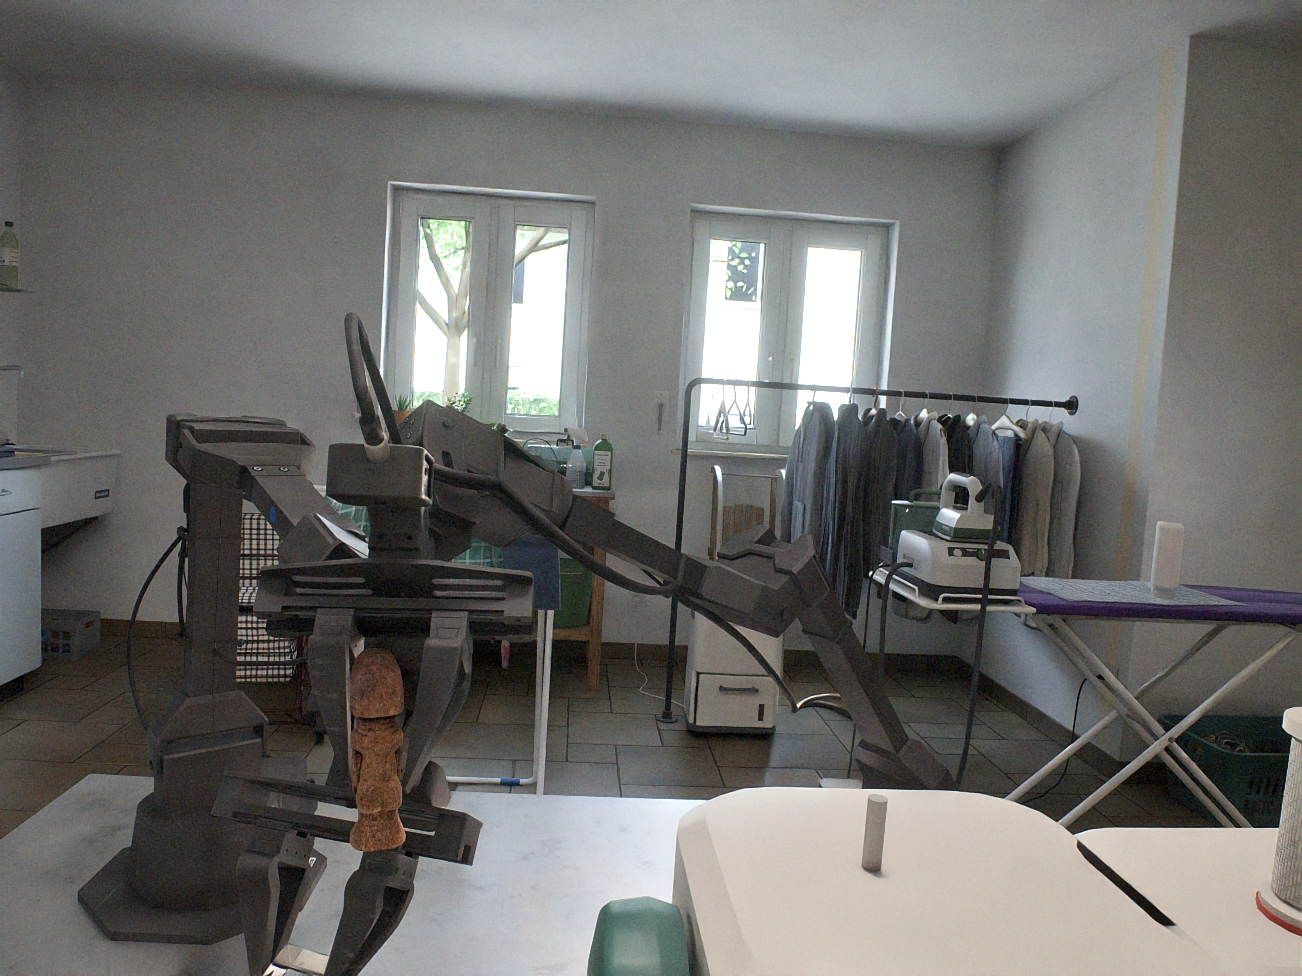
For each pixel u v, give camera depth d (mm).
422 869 919
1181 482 3077
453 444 560
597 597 3839
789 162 4274
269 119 4088
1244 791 2780
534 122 4174
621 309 4277
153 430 4169
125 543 4204
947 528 2175
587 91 3898
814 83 3640
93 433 4151
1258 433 3083
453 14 3183
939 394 3533
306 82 3963
